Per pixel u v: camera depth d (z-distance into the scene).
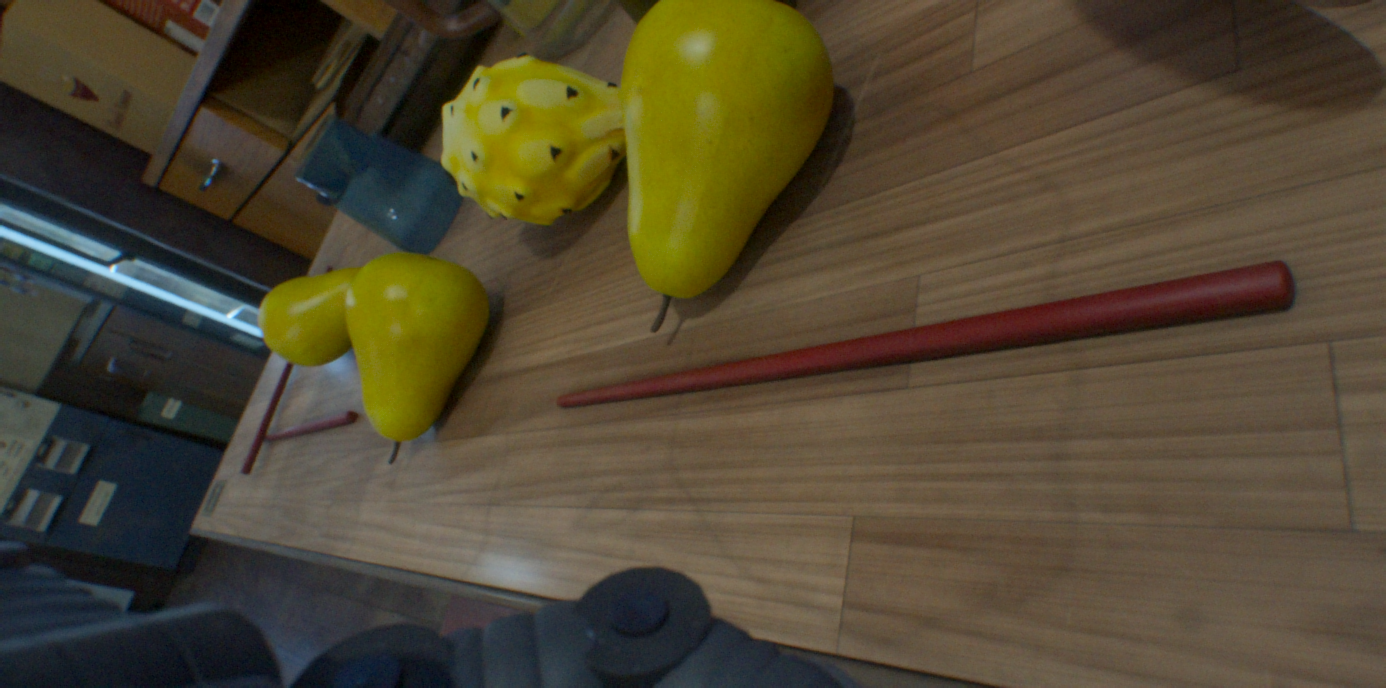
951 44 0.214
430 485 0.352
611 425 0.261
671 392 0.241
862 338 0.185
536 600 0.251
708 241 0.222
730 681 0.054
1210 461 0.125
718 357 0.233
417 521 0.346
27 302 3.656
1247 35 0.151
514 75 0.305
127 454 3.550
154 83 1.402
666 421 0.239
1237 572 0.117
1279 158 0.137
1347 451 0.113
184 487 3.690
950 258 0.183
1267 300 0.125
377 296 0.329
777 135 0.207
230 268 1.724
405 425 0.355
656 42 0.203
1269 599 0.113
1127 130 0.162
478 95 0.303
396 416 0.351
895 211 0.203
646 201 0.223
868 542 0.167
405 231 0.582
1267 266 0.125
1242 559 0.117
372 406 0.351
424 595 1.814
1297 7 0.146
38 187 1.504
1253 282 0.125
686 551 0.208
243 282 1.741
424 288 0.331
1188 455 0.128
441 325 0.335
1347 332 0.119
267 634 2.521
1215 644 0.115
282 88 1.361
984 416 0.159
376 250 0.626
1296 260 0.128
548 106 0.300
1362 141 0.129
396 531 0.358
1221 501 0.122
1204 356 0.133
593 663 0.056
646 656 0.056
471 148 0.304
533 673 0.056
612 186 0.341
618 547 0.231
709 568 0.199
